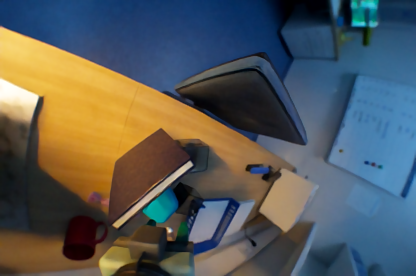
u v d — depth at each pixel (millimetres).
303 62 1380
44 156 120
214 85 274
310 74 1307
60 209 164
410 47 518
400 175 651
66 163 160
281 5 990
